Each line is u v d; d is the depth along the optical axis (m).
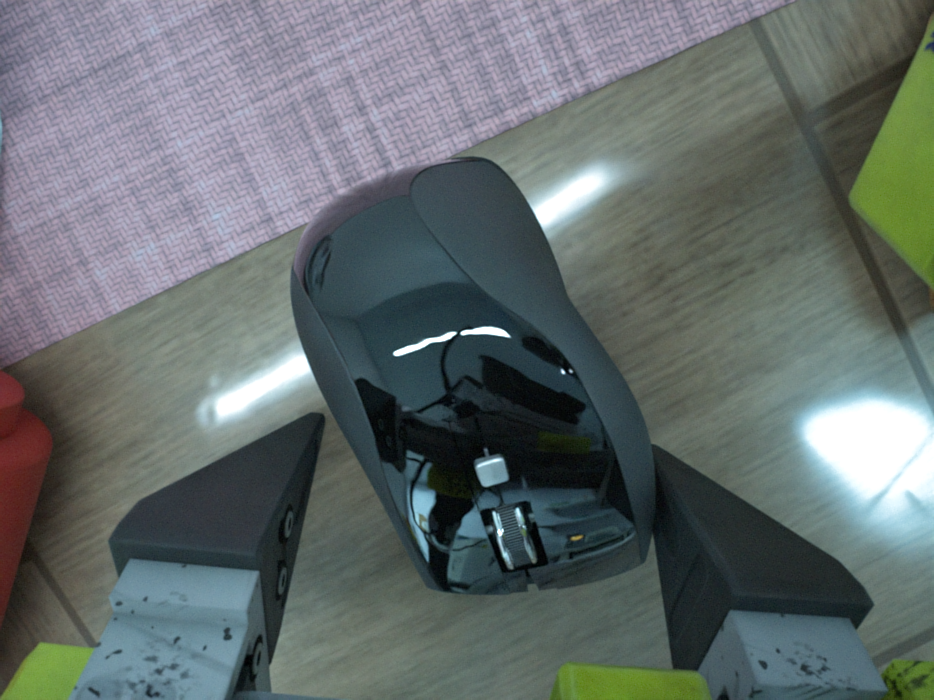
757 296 0.172
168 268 0.174
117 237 0.173
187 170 0.170
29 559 0.187
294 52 0.166
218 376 0.179
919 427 0.176
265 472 0.135
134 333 0.178
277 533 0.126
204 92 0.167
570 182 0.170
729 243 0.171
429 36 0.164
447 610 0.186
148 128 0.169
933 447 0.177
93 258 0.174
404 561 0.184
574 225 0.171
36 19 0.166
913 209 0.073
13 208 0.172
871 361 0.174
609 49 0.164
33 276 0.175
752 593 0.113
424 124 0.167
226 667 0.100
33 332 0.177
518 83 0.165
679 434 0.178
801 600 0.113
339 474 0.181
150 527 0.112
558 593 0.184
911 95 0.074
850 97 0.165
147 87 0.168
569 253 0.172
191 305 0.176
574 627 0.186
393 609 0.186
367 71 0.166
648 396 0.177
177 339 0.178
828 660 0.107
